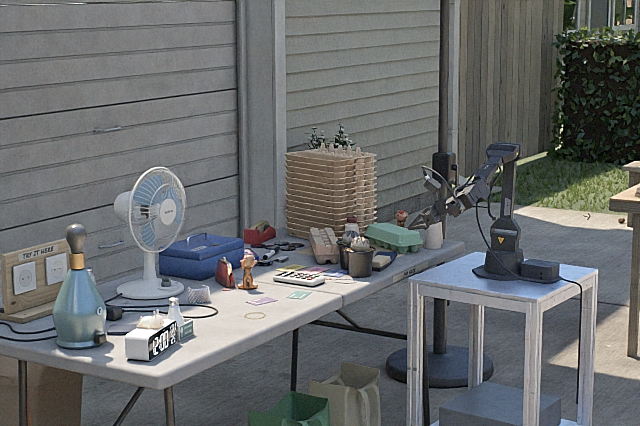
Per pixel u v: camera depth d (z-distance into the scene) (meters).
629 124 11.078
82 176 6.060
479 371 4.393
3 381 3.788
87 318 3.096
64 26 5.846
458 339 5.681
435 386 4.989
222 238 4.029
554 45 11.699
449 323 5.950
